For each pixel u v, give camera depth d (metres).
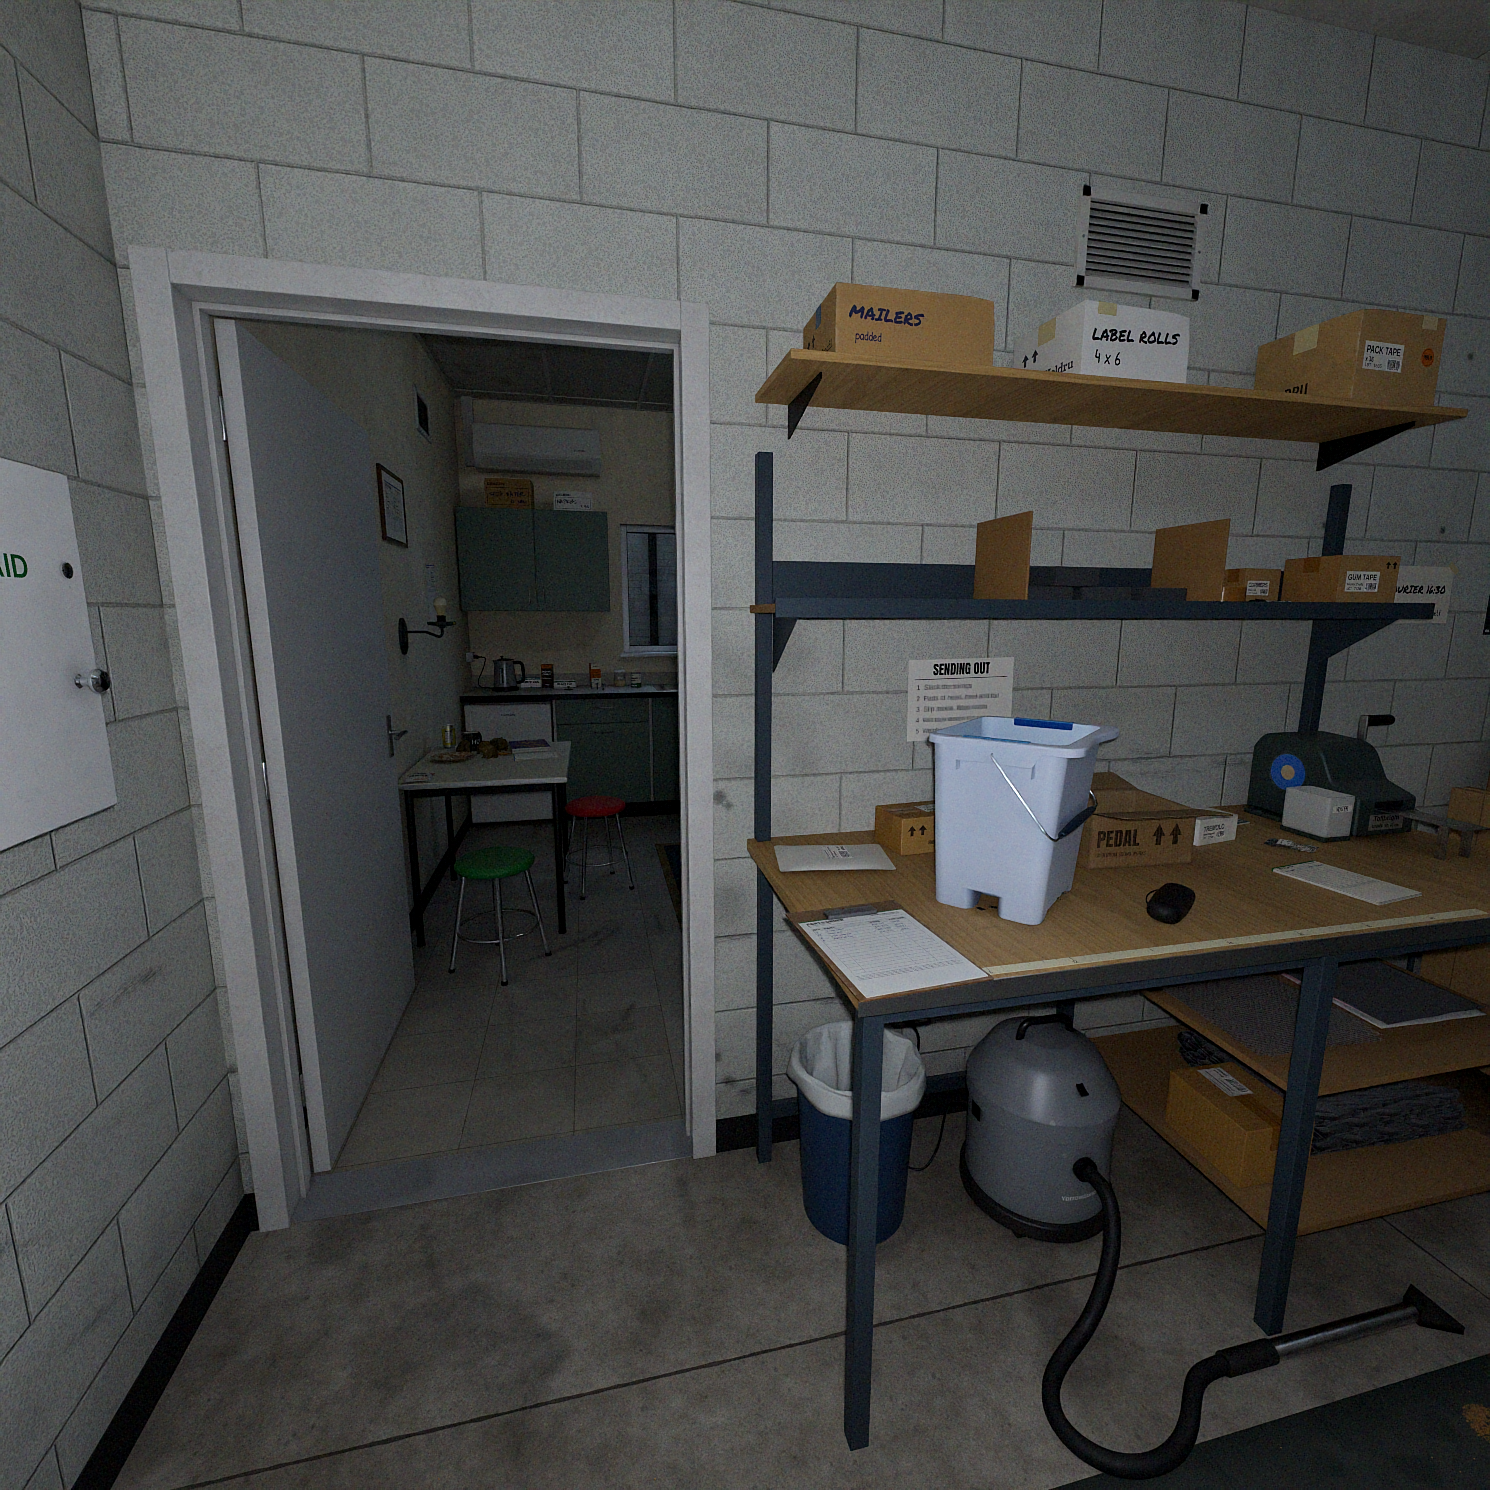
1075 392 1.558
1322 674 2.100
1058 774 1.233
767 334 1.623
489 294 1.474
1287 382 1.808
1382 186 1.916
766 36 1.521
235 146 1.349
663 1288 1.555
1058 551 1.880
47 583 0.926
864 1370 1.228
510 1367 1.391
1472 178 1.976
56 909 1.128
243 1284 1.561
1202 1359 1.409
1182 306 1.843
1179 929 1.293
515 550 4.882
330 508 2.056
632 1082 2.238
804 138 1.571
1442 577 2.185
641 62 1.477
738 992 1.883
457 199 1.444
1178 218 1.789
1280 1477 1.213
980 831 1.329
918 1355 1.415
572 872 4.061
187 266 1.353
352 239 1.415
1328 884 1.493
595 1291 1.547
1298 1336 1.417
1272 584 1.895
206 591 1.448
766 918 1.792
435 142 1.419
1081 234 1.736
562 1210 1.757
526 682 5.207
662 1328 1.467
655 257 1.544
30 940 1.074
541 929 3.035
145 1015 1.339
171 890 1.436
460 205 1.446
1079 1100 1.584
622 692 4.938
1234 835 1.810
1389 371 1.682
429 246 1.446
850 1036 1.832
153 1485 1.201
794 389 1.543
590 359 4.188
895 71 1.591
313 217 1.394
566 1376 1.374
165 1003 1.402
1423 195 1.950
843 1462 1.236
